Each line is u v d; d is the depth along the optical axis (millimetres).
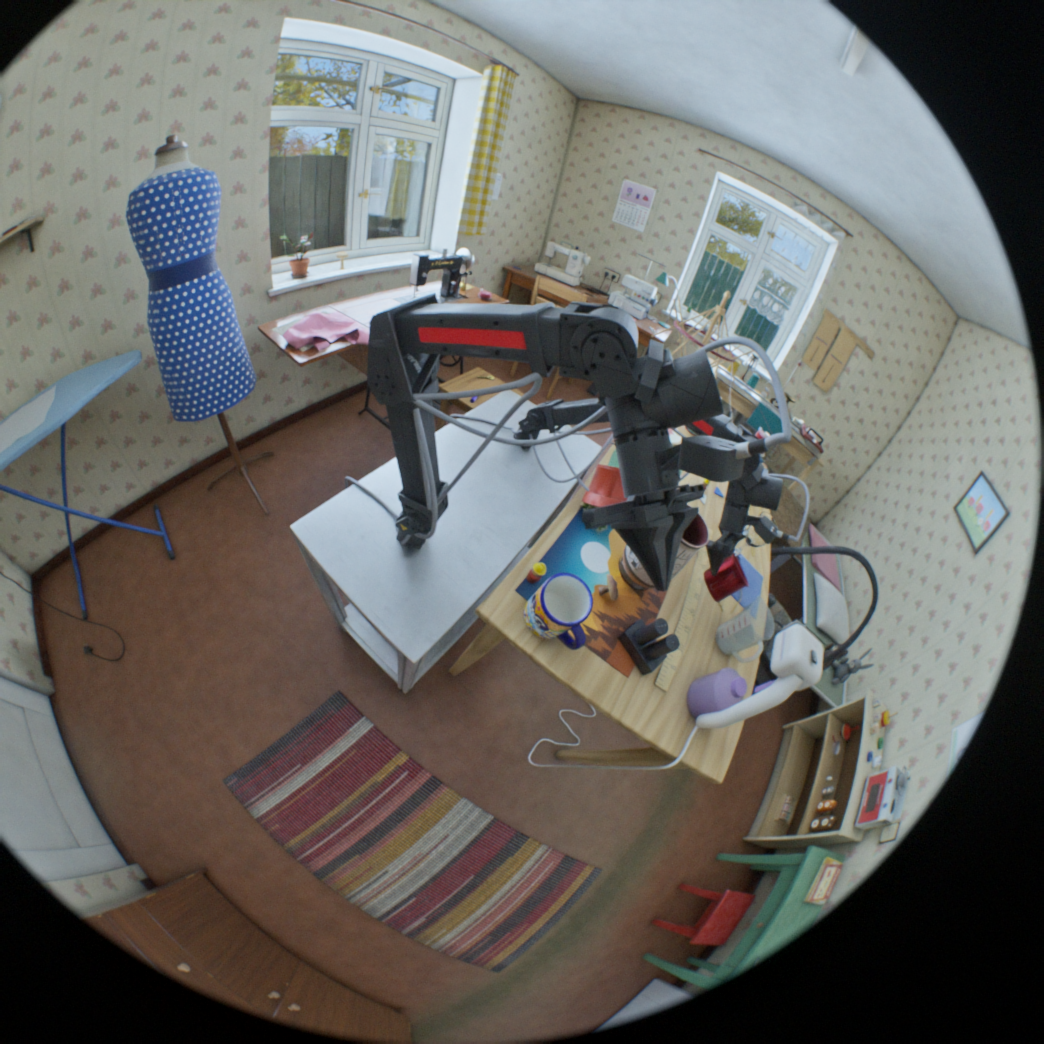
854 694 543
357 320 1319
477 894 446
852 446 1423
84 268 578
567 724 969
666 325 2212
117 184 492
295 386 1791
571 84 1404
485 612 542
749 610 451
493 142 1470
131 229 519
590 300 2227
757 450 171
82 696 558
